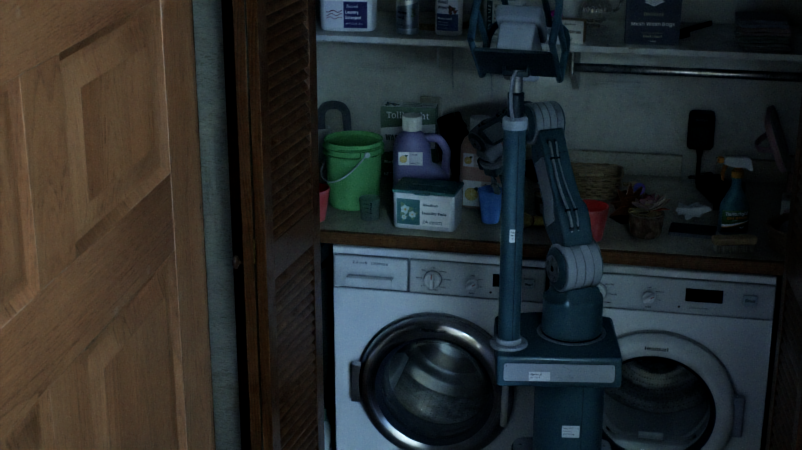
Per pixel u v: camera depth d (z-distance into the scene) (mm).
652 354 3801
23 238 1418
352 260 3929
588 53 4333
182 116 1874
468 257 3857
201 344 2020
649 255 3725
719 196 4049
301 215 3668
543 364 3264
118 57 1637
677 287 3762
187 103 1891
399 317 3965
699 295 3756
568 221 3295
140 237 1739
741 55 3846
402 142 4027
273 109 3408
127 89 1667
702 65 4275
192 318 1970
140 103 1714
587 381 3275
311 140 3672
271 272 3501
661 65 4300
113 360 1674
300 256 3734
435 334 3909
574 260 3276
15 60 1359
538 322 3449
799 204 3446
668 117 4351
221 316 3886
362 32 4098
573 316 3305
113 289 1657
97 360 1632
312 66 3621
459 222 3940
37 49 1407
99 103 1582
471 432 4009
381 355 3966
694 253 3729
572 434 3377
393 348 3957
